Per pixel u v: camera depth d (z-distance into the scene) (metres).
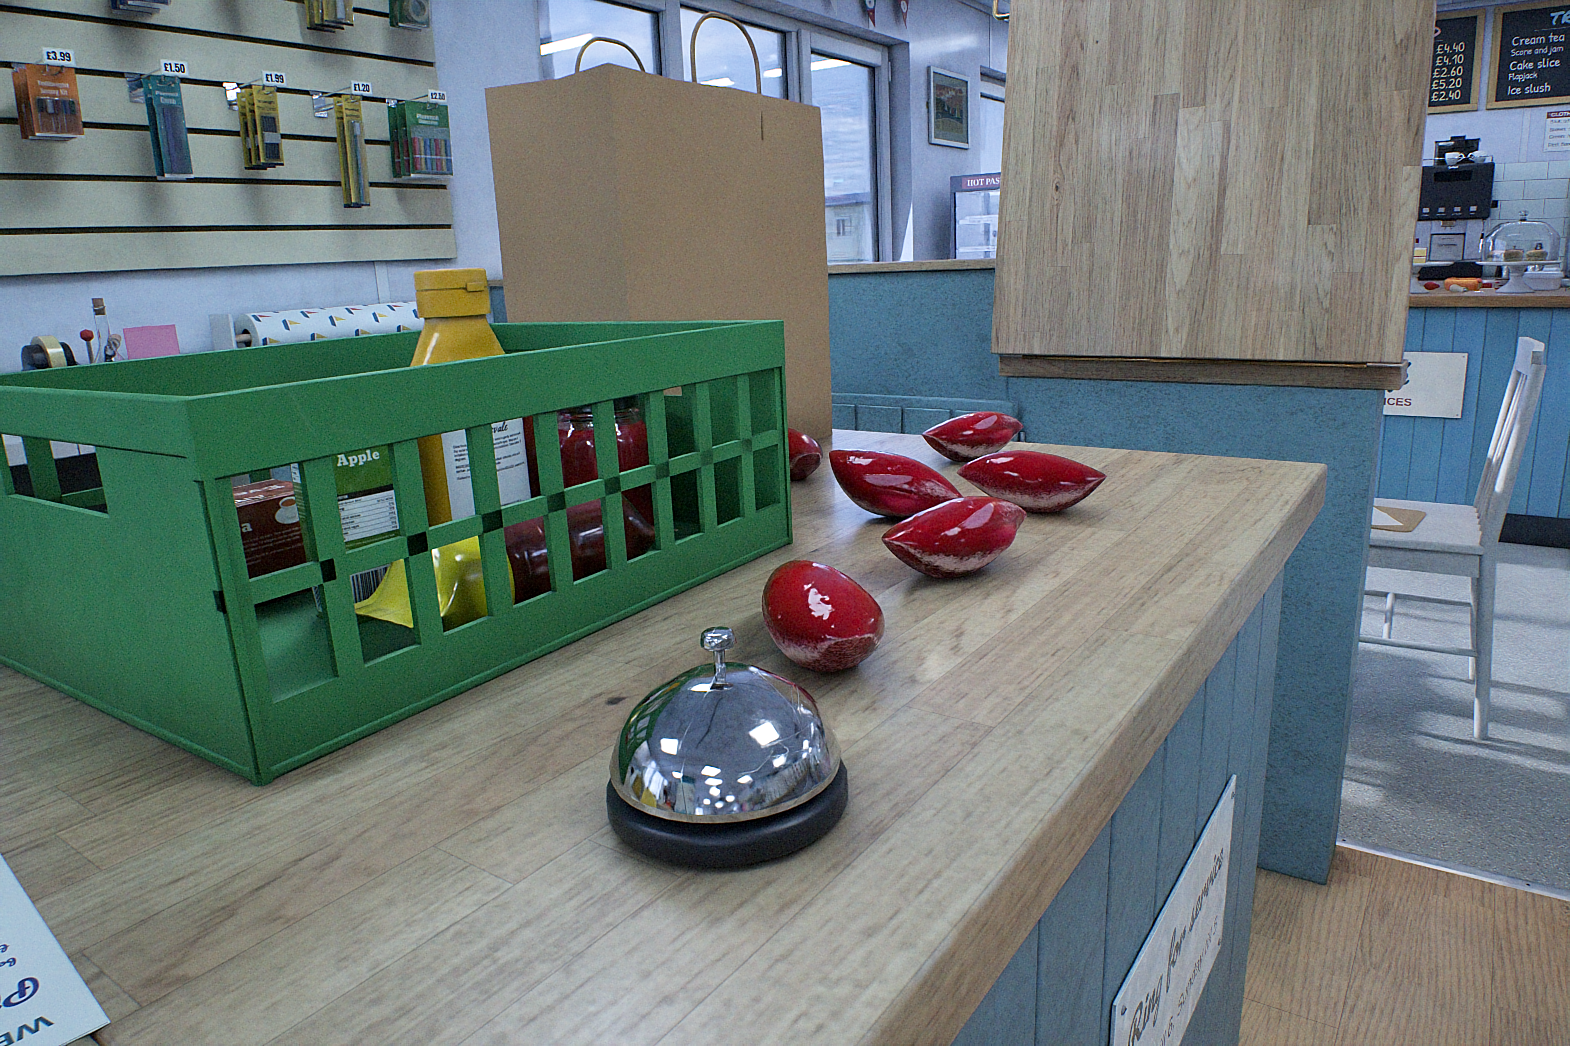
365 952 0.284
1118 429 1.786
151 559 0.389
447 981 0.271
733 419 0.685
